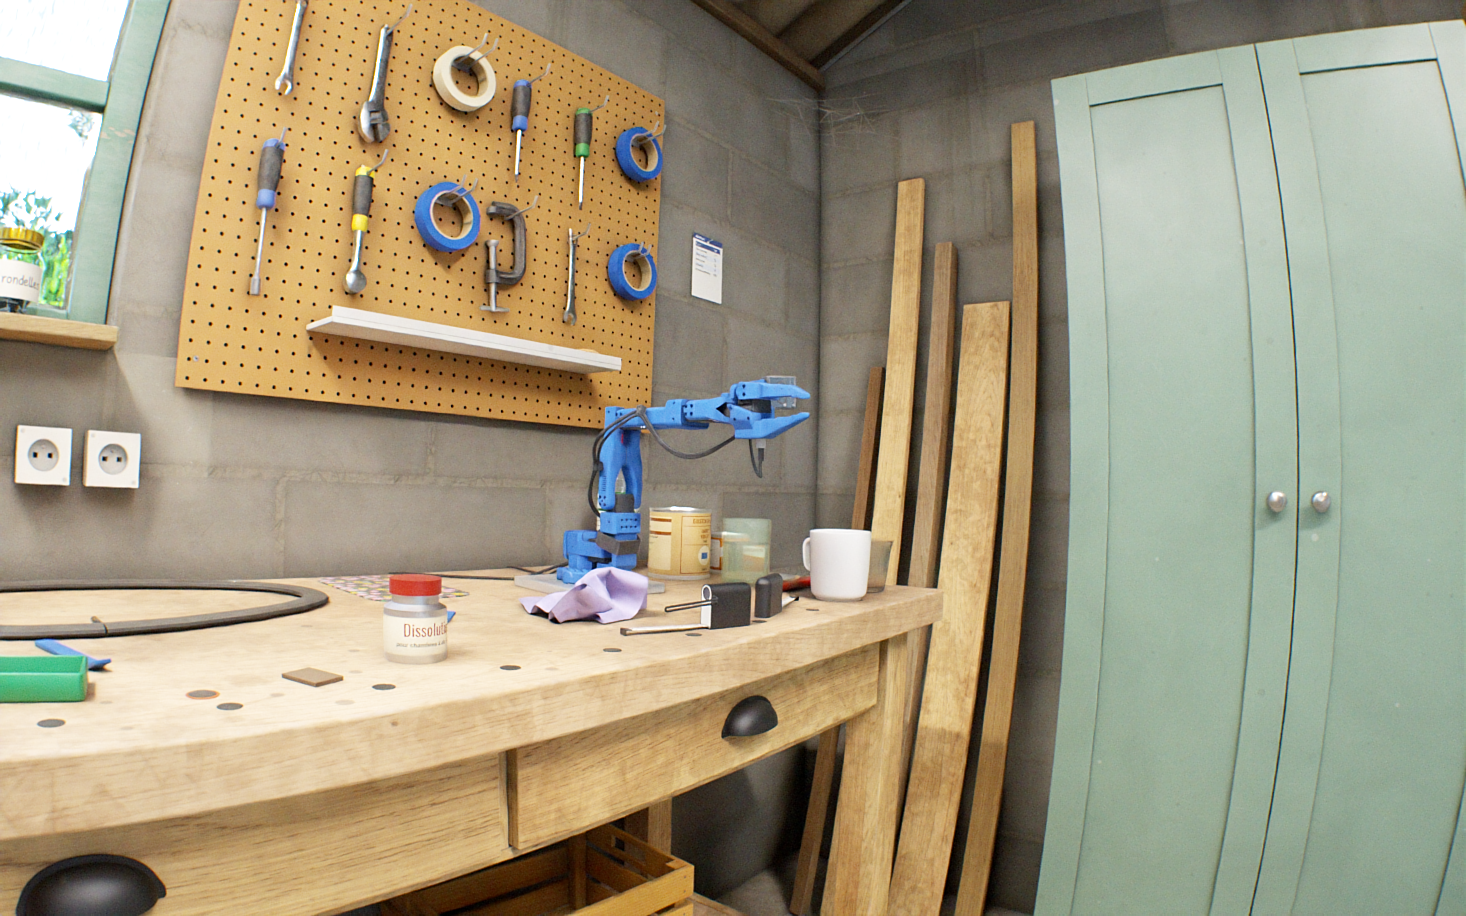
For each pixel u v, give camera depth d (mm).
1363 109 986
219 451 954
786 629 861
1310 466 1041
